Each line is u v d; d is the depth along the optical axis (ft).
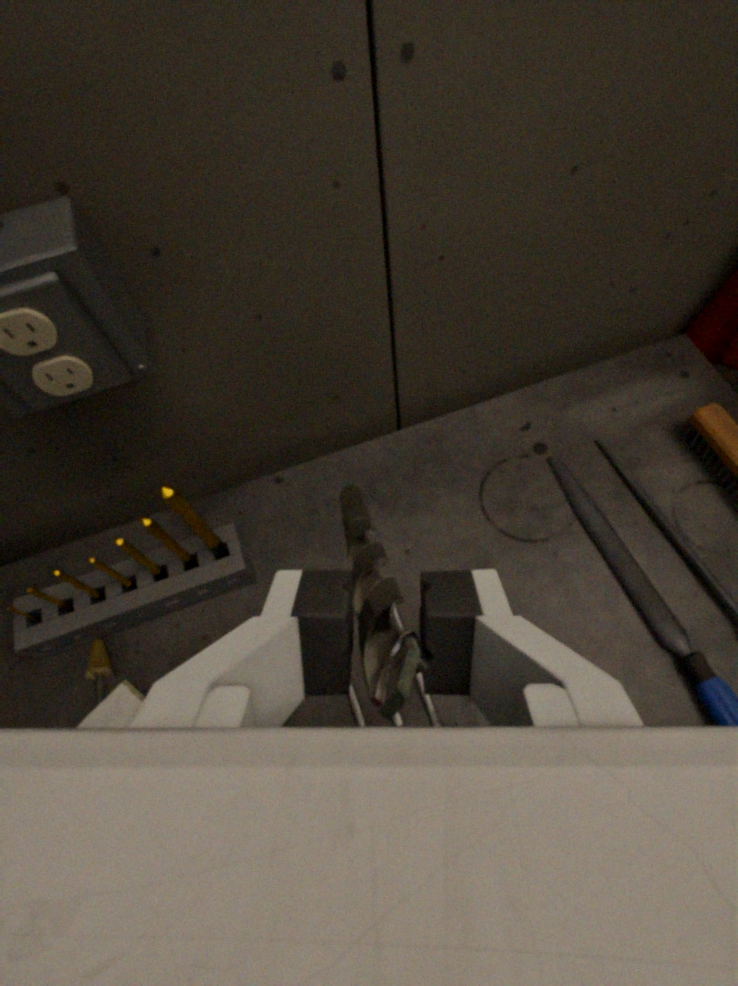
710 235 1.822
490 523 1.744
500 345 1.933
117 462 1.753
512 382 2.165
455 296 1.650
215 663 0.251
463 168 1.297
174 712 0.223
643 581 1.586
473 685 0.306
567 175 1.417
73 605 1.631
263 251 1.299
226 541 1.632
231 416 1.757
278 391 1.734
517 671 0.266
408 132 1.179
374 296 1.538
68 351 1.100
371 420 2.048
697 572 1.626
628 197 1.554
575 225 1.575
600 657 1.533
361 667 1.564
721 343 2.079
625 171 1.472
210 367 1.550
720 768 0.168
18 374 1.104
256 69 0.986
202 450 1.851
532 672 0.256
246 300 1.400
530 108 1.228
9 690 1.602
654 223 1.680
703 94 1.352
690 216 1.710
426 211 1.362
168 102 0.982
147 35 0.894
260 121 1.060
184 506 1.332
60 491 1.775
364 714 1.506
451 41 1.057
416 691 1.524
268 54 0.973
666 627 1.517
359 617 0.325
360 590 0.371
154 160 1.054
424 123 1.174
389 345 1.732
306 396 1.802
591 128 1.325
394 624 0.320
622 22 1.138
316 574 0.329
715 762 0.170
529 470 1.823
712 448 1.765
